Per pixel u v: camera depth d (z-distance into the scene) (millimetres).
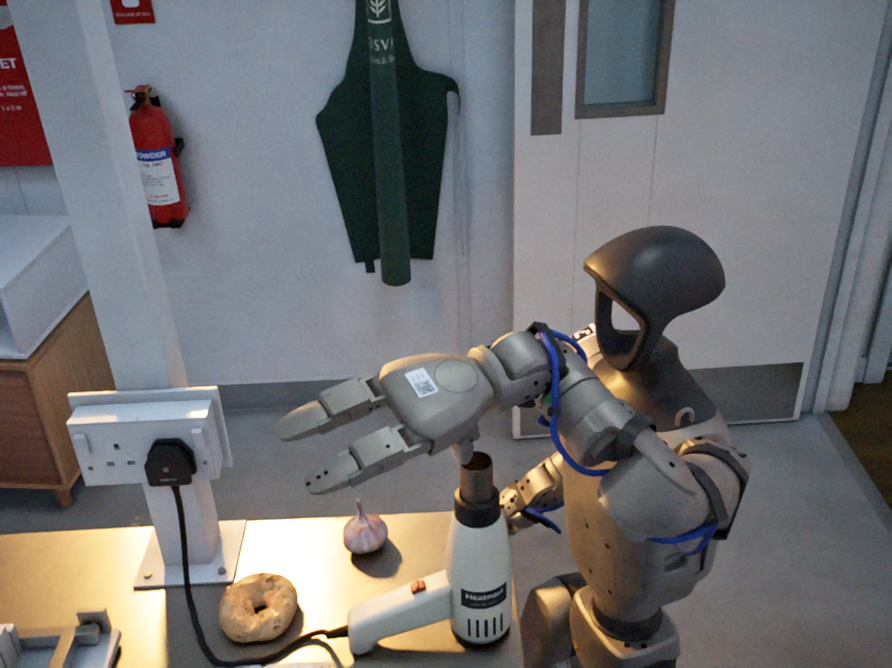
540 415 835
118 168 873
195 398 1006
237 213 2604
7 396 2333
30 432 2390
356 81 2391
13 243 2346
